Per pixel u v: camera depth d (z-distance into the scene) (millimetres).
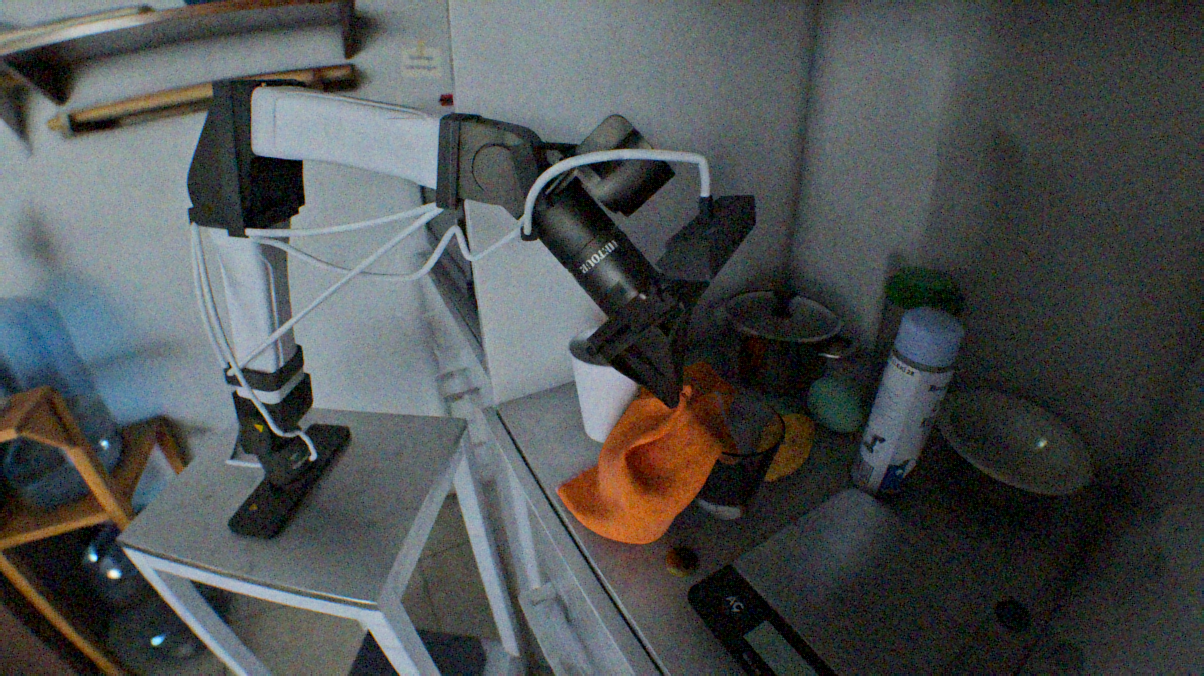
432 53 1021
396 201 1126
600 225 370
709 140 607
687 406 422
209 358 1018
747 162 656
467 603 1198
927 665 273
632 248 379
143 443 884
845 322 720
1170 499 179
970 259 521
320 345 1163
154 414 983
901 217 593
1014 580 340
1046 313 452
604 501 431
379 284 1186
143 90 738
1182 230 312
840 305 721
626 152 282
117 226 804
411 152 339
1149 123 315
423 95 1054
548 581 507
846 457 503
